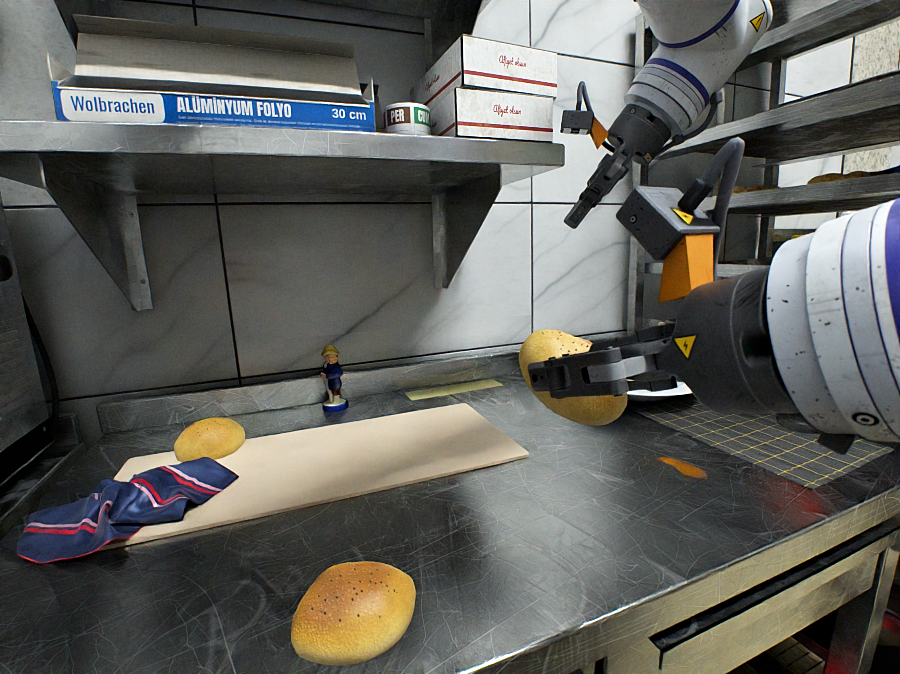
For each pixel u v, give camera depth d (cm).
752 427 60.5
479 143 54.0
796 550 38.5
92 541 39.6
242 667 27.5
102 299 67.1
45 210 62.5
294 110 48.4
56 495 49.2
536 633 29.5
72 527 41.4
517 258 92.3
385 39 75.5
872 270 14.9
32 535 40.3
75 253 64.8
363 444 59.6
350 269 80.3
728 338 20.4
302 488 48.7
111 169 47.8
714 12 46.7
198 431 55.8
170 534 41.2
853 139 81.2
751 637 43.6
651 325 99.6
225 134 44.1
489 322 92.5
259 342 76.7
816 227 127.1
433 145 52.0
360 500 46.8
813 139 81.1
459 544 39.1
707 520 40.7
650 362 24.4
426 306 86.8
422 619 31.0
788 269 18.0
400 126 55.2
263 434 65.4
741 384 20.5
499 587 33.8
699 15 46.8
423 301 86.4
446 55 55.0
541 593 33.0
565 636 29.4
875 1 55.2
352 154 48.9
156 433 67.0
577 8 87.4
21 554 37.5
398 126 55.3
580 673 31.9
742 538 37.9
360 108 50.9
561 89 89.3
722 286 22.0
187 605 32.8
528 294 94.8
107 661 27.9
